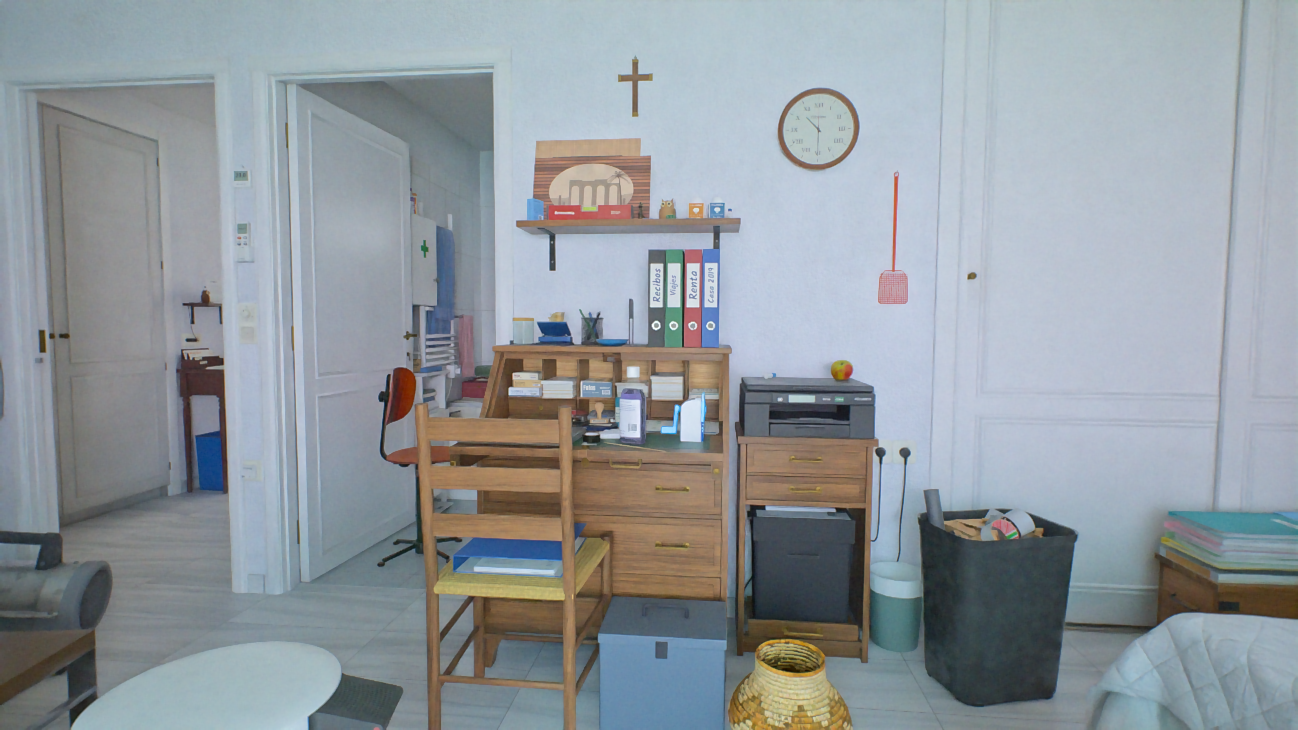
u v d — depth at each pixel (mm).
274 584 2690
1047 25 2332
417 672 2096
